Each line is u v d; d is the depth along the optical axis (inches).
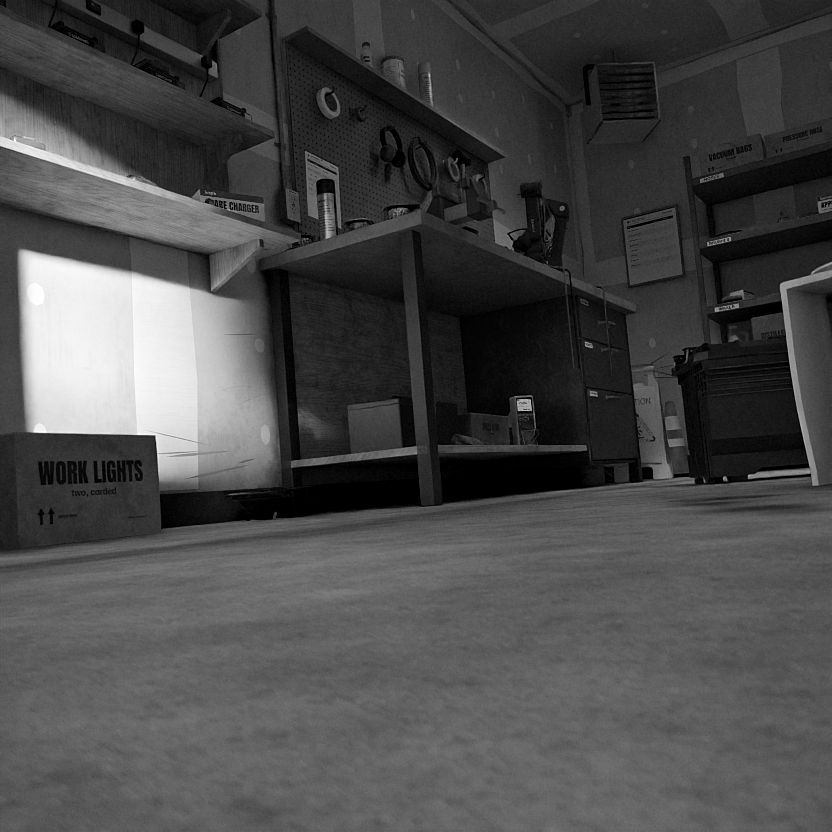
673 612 12.14
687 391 102.18
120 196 82.04
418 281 99.01
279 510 95.63
